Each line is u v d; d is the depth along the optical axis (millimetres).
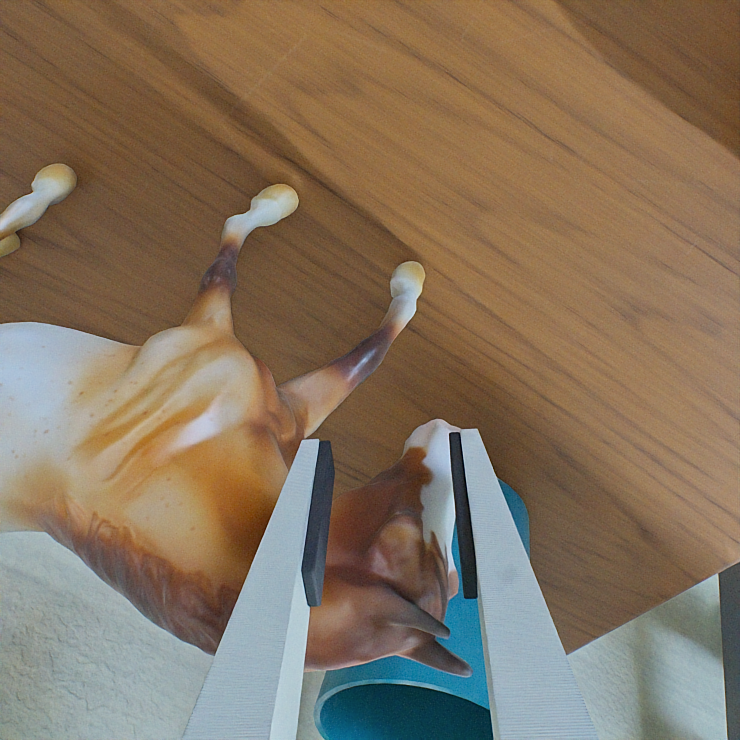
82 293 296
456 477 128
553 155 226
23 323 189
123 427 167
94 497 159
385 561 131
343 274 267
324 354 291
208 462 163
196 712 91
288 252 266
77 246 283
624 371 269
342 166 241
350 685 247
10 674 323
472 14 206
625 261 242
